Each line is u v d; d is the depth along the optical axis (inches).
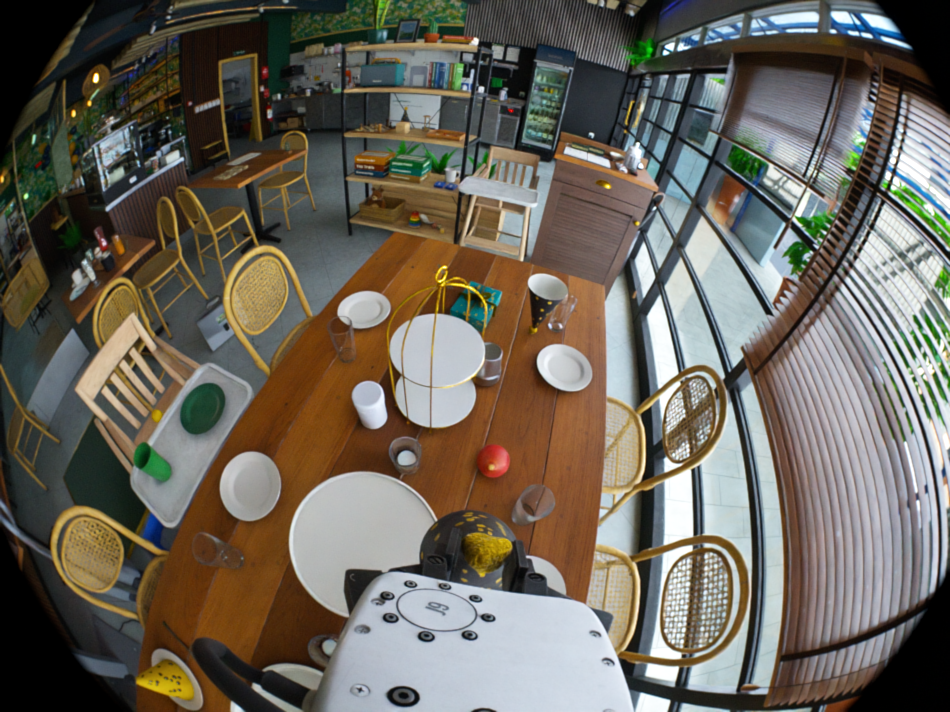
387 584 4.00
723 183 176.24
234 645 11.56
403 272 44.14
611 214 72.49
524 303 43.03
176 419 23.83
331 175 142.04
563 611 3.94
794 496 18.05
